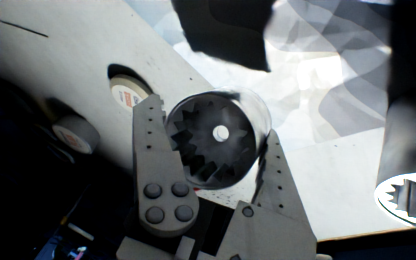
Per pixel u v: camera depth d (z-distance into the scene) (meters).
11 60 0.333
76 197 0.622
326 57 0.171
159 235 0.110
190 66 0.223
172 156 0.131
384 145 0.160
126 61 0.250
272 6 0.162
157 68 0.240
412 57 0.151
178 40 0.208
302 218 0.132
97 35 0.241
